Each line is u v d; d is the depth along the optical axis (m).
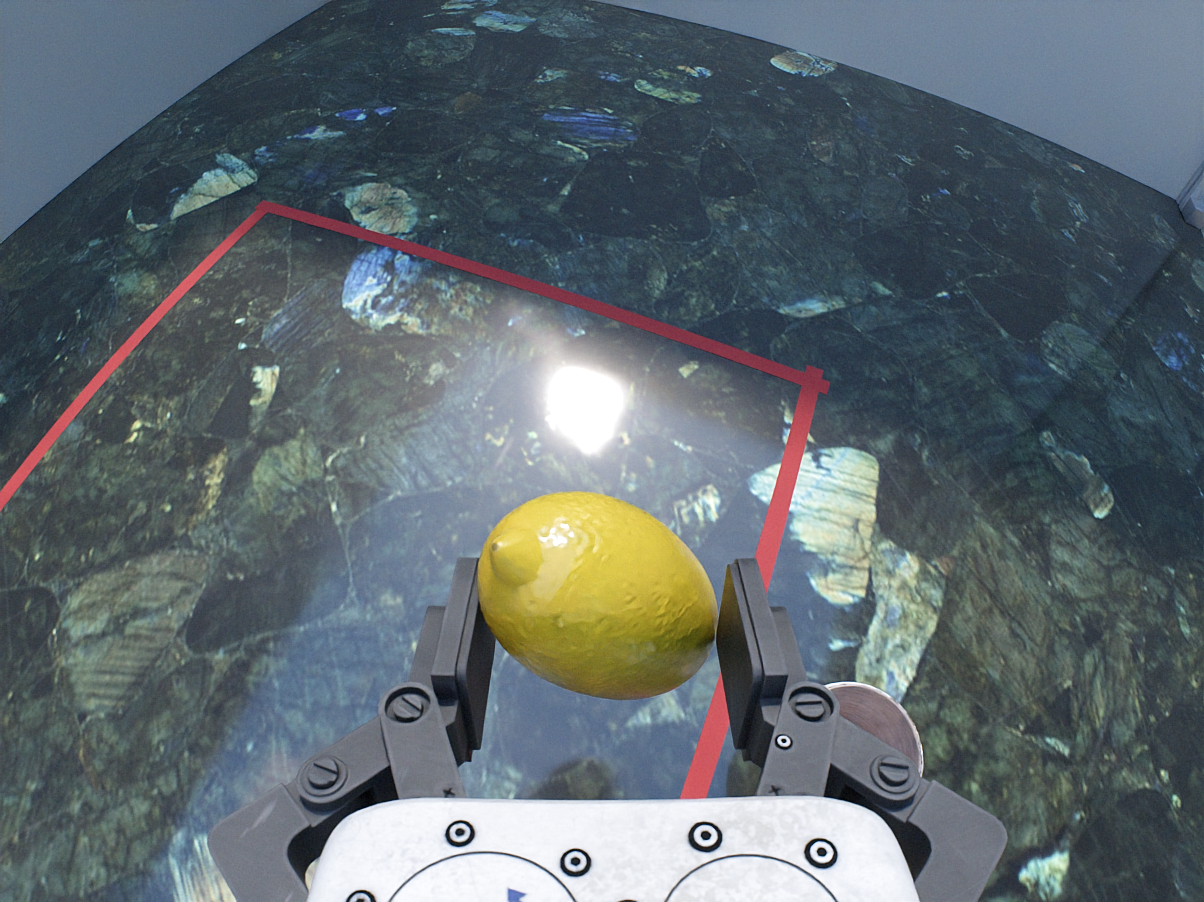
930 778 0.363
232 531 0.416
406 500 0.440
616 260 0.580
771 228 0.623
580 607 0.141
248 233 0.574
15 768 0.316
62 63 0.546
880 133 0.750
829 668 0.398
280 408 0.472
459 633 0.147
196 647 0.373
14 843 0.294
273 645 0.379
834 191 0.668
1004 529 0.461
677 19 0.886
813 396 0.513
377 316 0.526
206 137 0.664
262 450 0.451
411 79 0.741
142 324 0.508
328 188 0.615
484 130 0.682
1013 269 0.630
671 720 0.376
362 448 0.459
